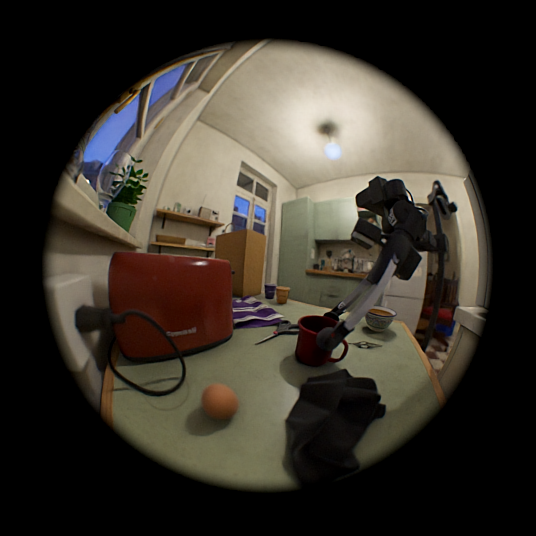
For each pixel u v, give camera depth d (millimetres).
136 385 61
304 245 2041
